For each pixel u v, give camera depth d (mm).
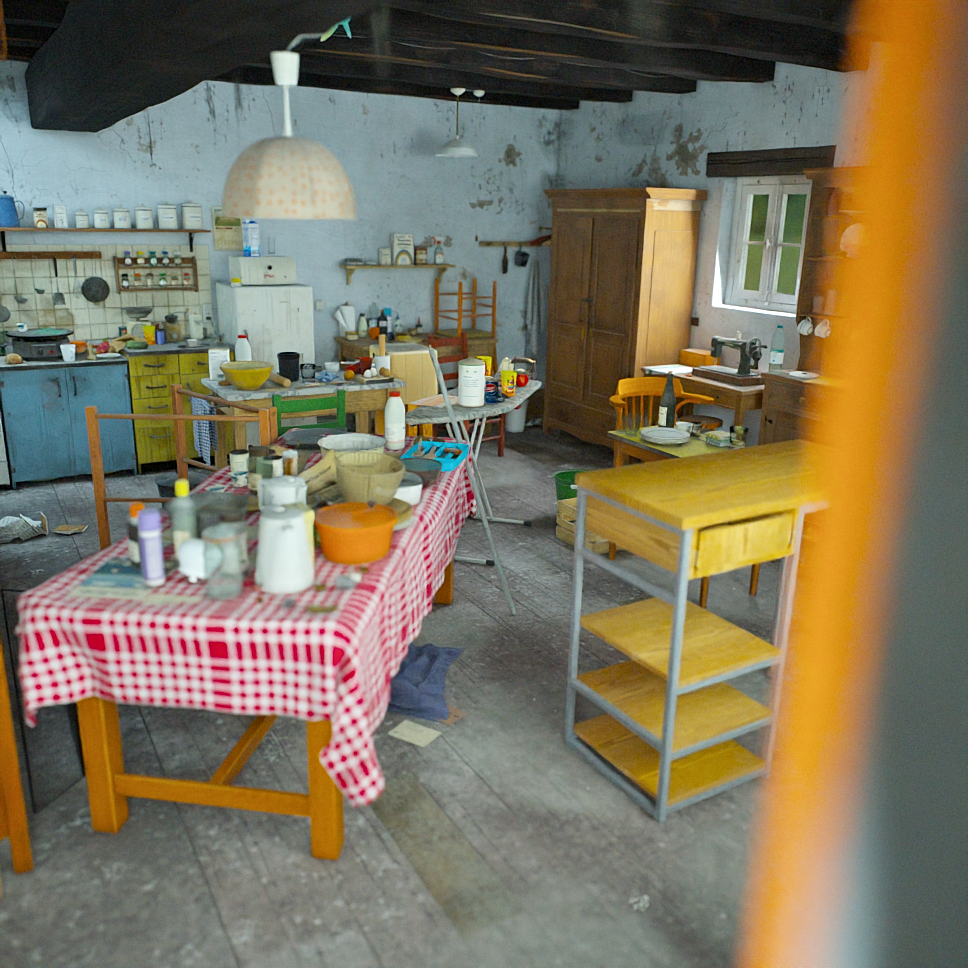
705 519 2502
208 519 2652
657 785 2824
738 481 2817
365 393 5205
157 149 6213
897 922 240
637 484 2763
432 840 2656
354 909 2385
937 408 211
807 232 5306
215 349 5179
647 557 2669
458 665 3683
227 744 3106
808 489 2749
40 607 2341
